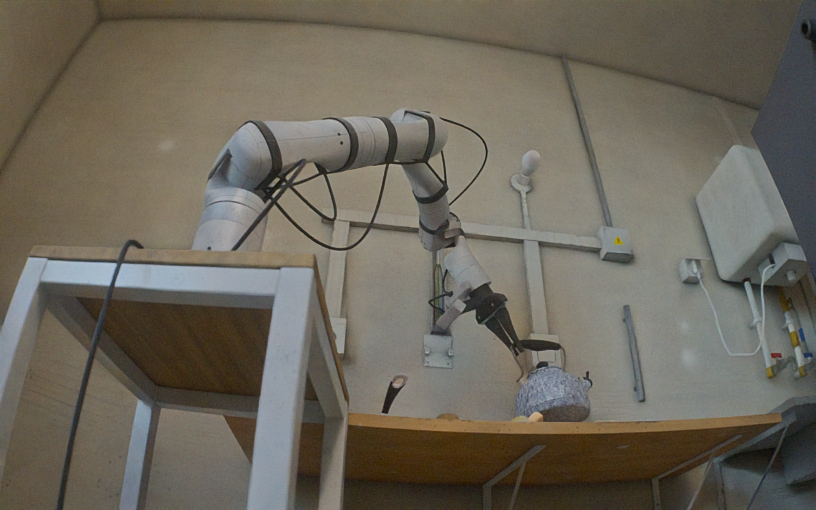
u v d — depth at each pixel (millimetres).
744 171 1584
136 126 1726
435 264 1578
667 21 2084
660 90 2312
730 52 2167
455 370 1403
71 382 1203
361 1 2102
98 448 1126
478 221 1693
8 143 1555
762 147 903
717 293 1678
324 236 1579
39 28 1597
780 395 1480
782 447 1282
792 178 803
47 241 1418
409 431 865
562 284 1605
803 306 1711
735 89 2341
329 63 2037
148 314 566
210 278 472
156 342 626
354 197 1676
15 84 1527
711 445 1037
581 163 1919
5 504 975
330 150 859
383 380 1360
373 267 1545
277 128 786
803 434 1205
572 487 1258
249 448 1017
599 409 1390
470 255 1313
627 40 2193
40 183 1531
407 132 1013
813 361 1434
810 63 699
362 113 1895
